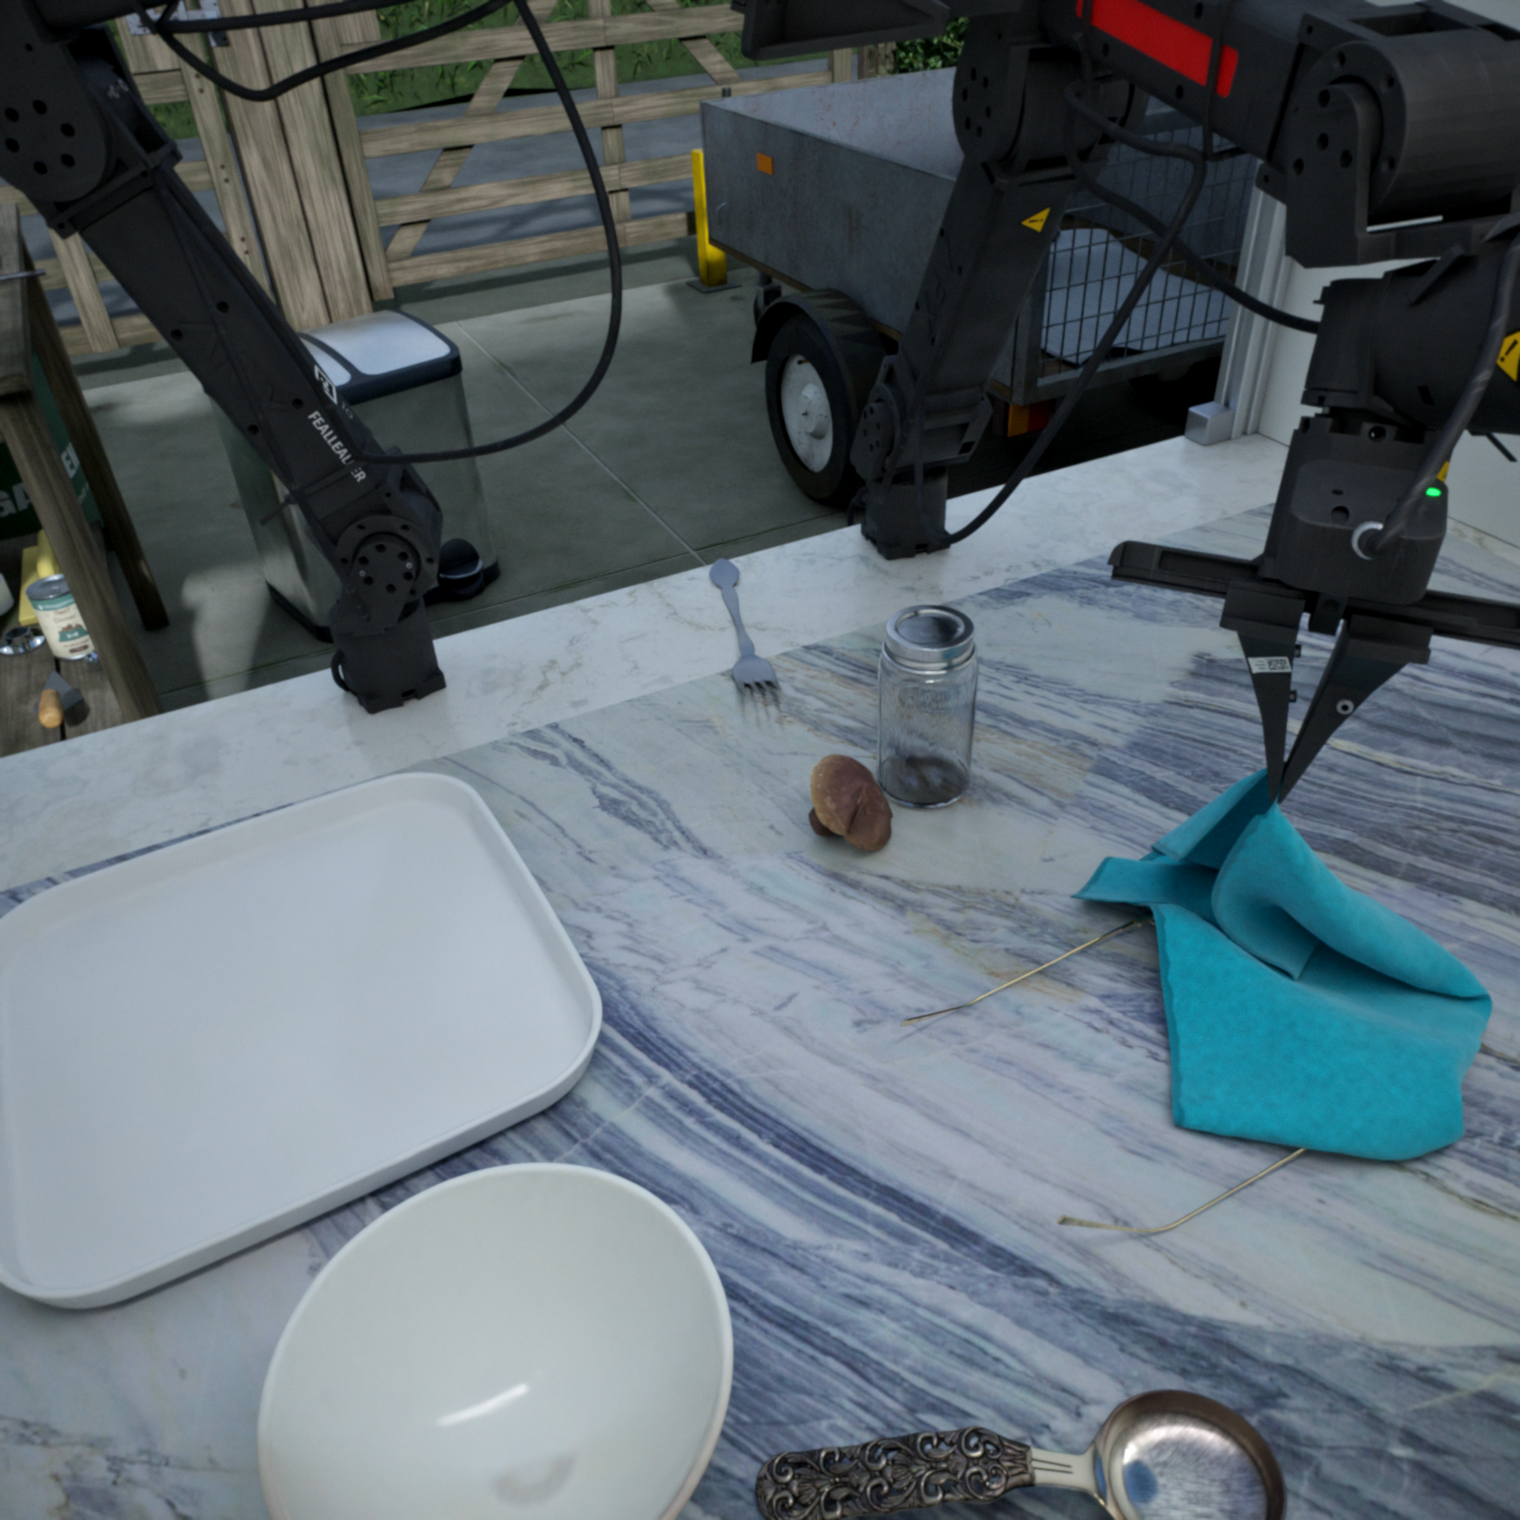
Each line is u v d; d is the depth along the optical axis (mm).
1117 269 2588
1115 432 2960
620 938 622
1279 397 1062
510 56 3685
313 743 774
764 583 914
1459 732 729
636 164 4016
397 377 2168
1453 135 411
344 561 742
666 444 3021
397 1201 506
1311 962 583
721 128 2798
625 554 2562
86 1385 450
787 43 533
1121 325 538
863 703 781
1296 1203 488
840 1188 502
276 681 2223
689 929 625
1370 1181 494
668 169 4071
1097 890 622
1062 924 617
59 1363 457
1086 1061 548
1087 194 2969
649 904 641
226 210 3433
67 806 733
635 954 613
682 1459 367
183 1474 424
